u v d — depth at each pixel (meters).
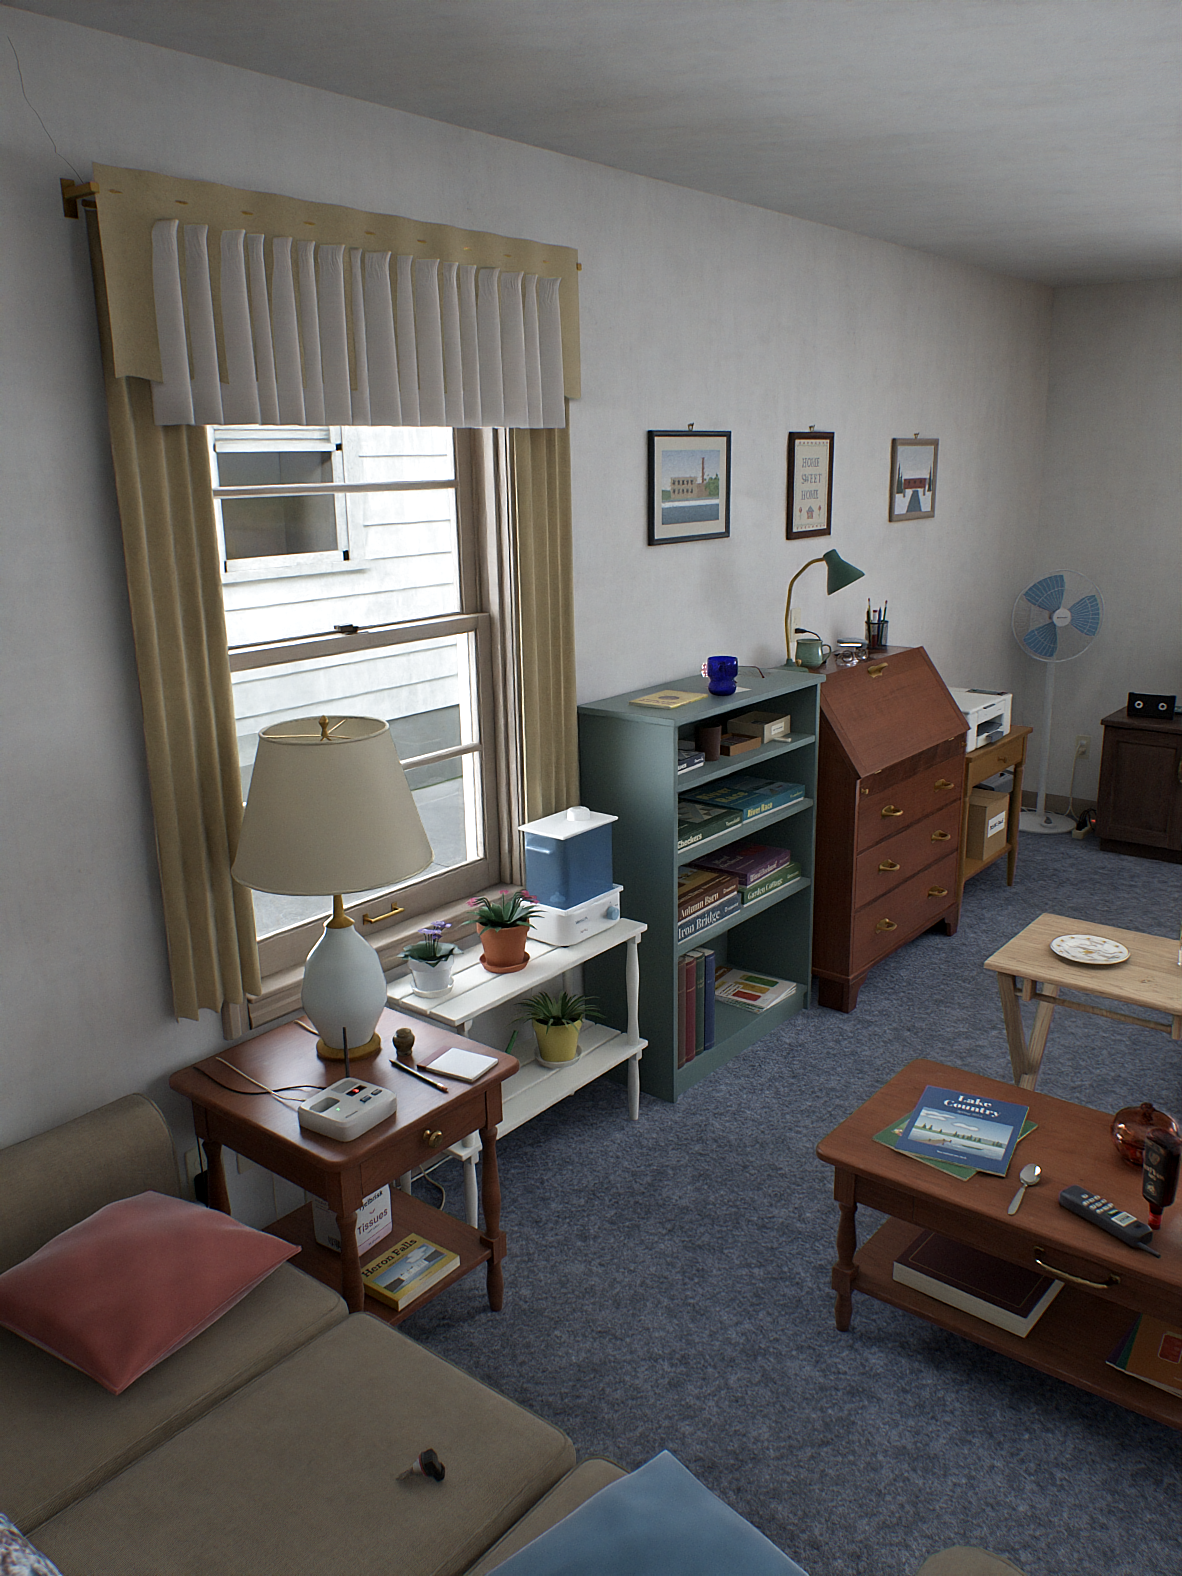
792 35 2.124
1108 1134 2.402
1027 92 2.485
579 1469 1.631
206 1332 1.886
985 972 4.182
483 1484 1.597
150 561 2.221
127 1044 2.372
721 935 4.030
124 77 2.080
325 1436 1.679
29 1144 2.102
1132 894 4.887
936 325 4.633
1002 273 5.035
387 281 2.440
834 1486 2.109
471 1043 2.499
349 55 2.188
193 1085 2.349
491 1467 1.625
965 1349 2.426
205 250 2.133
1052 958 2.637
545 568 3.035
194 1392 1.772
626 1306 2.569
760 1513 2.058
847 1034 3.755
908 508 4.660
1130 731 5.192
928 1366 2.383
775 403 3.836
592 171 3.023
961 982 4.107
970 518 5.156
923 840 4.174
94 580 2.177
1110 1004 3.923
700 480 3.564
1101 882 5.028
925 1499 2.079
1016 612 5.740
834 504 4.227
